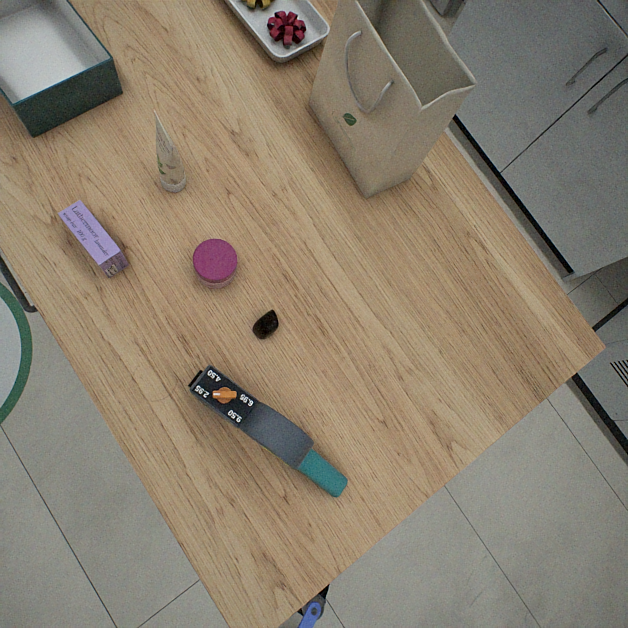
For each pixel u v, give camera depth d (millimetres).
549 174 1624
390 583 1469
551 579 1562
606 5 1215
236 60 798
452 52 594
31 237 667
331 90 717
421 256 772
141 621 1327
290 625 1391
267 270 718
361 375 705
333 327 716
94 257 617
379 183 745
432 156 823
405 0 628
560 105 1460
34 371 1431
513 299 784
